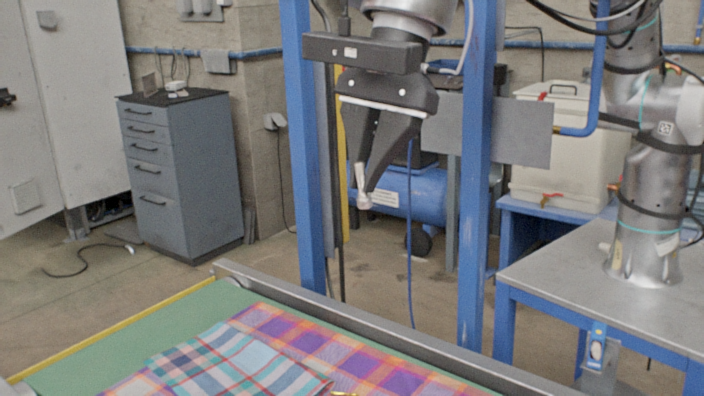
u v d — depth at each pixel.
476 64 0.992
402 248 3.094
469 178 1.067
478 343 1.191
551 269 1.290
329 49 0.565
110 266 3.033
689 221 2.190
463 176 1.074
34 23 2.976
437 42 3.102
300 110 1.090
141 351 0.928
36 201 3.074
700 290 1.180
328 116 1.125
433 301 2.570
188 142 2.787
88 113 3.285
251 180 3.150
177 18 3.142
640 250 1.191
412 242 2.977
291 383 0.826
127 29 3.464
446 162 3.345
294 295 1.054
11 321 2.556
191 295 1.093
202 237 2.960
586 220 2.306
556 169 2.389
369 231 3.324
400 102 0.586
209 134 2.877
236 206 3.106
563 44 2.701
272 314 1.014
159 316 1.025
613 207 2.412
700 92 1.058
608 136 2.249
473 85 1.008
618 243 1.231
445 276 2.782
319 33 0.580
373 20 0.645
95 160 3.368
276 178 3.266
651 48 1.043
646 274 1.194
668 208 1.148
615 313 1.113
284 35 1.060
